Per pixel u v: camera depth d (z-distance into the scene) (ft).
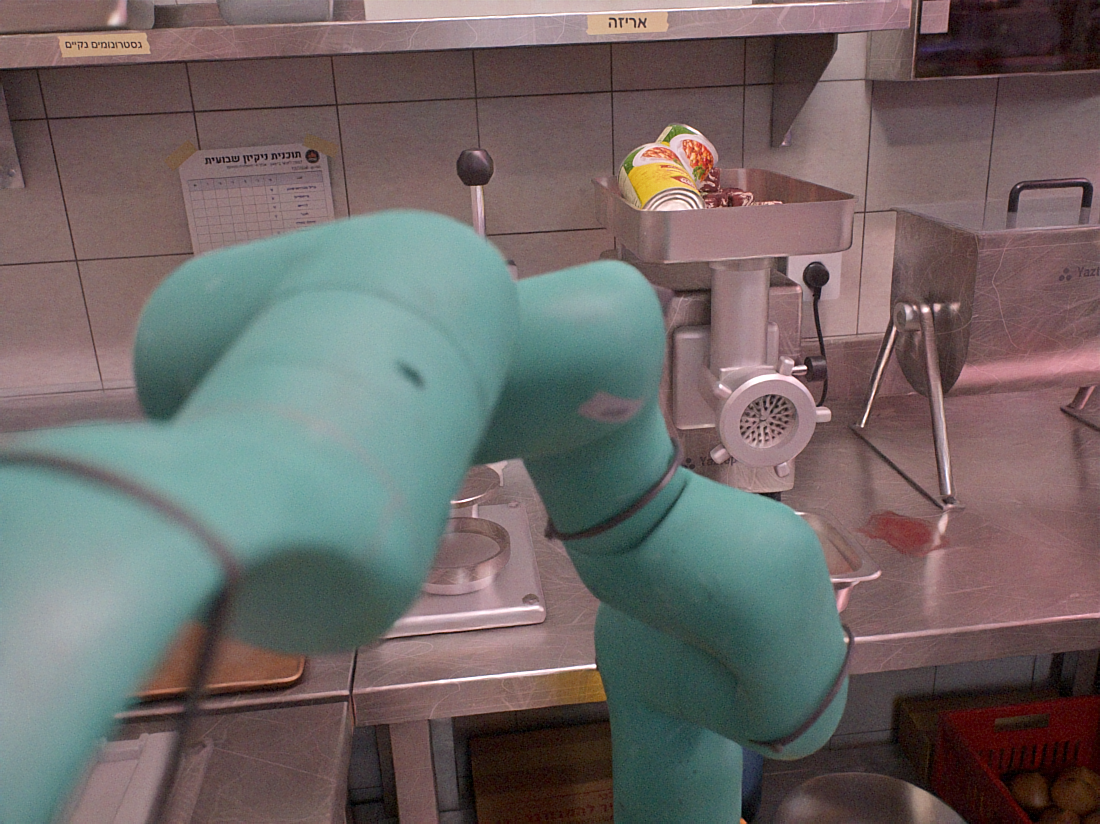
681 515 1.810
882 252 5.120
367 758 5.804
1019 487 4.138
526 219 4.854
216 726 2.851
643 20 3.783
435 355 0.968
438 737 5.498
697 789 2.196
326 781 2.611
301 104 4.560
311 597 0.784
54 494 0.532
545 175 4.794
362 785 5.864
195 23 4.323
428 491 0.883
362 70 4.541
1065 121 4.997
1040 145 5.024
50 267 4.675
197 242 4.689
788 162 4.907
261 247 1.157
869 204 5.026
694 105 4.763
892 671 6.026
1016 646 3.208
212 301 1.124
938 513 3.942
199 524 0.553
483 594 3.354
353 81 4.552
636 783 2.236
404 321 0.967
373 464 0.826
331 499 0.713
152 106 4.491
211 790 2.597
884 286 5.184
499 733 5.851
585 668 3.052
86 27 3.732
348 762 2.843
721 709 1.990
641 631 2.116
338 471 0.784
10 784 0.408
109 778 2.523
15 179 4.504
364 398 0.867
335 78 4.539
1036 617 3.205
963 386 4.034
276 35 3.656
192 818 2.502
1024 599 3.311
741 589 1.704
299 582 0.751
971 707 5.885
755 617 1.714
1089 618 3.205
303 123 4.589
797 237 3.276
